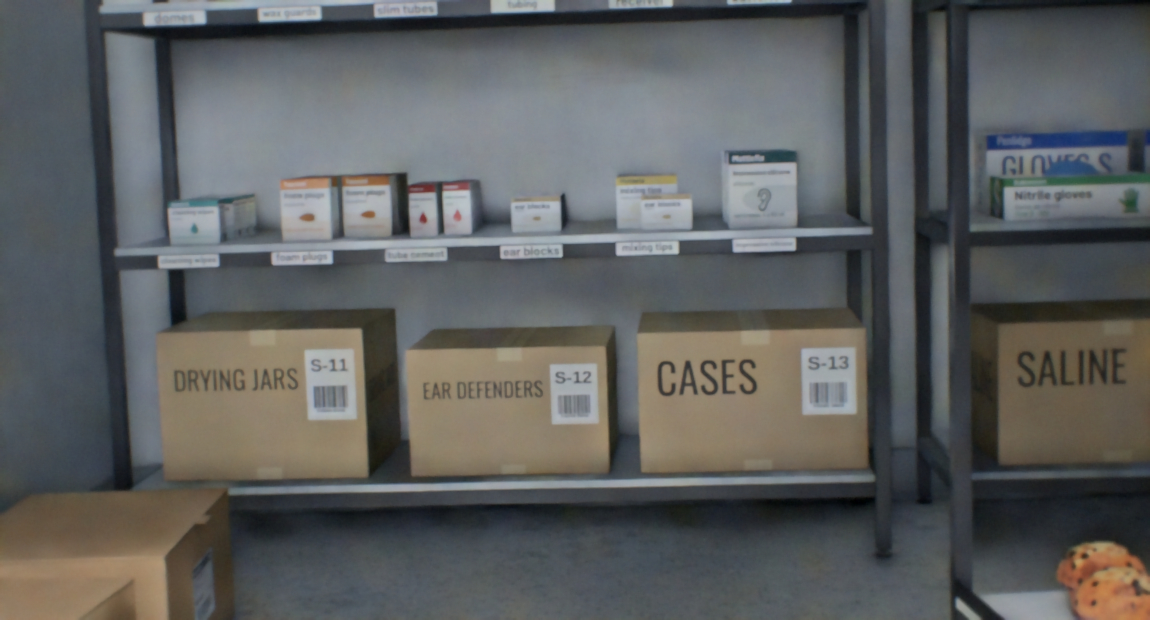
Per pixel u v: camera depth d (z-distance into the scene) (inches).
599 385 110.83
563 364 110.87
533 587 104.78
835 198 123.14
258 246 109.10
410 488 110.34
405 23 121.65
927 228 115.92
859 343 109.26
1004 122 121.87
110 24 107.99
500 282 125.16
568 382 110.98
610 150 123.63
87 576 84.38
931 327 123.80
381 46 123.69
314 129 124.64
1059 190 108.16
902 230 123.13
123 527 90.67
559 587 104.58
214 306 126.54
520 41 123.11
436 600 102.61
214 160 125.30
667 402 110.59
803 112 122.57
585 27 122.74
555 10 106.37
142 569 84.34
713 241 107.45
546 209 112.83
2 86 105.34
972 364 117.27
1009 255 122.91
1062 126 121.68
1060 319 110.07
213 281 126.33
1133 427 109.56
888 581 103.53
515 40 123.12
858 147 120.89
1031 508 121.07
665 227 110.16
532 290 125.10
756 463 110.62
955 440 72.08
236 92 124.65
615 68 122.95
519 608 100.35
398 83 123.93
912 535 114.51
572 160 123.87
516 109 123.67
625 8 106.13
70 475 115.46
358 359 111.67
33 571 84.36
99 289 122.40
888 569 106.23
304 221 111.34
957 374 71.76
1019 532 114.38
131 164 125.68
